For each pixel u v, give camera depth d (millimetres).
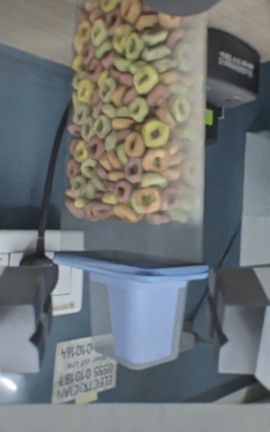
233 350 87
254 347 87
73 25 369
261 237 784
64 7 338
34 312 83
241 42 376
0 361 87
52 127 464
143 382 580
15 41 411
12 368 88
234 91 378
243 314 83
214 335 93
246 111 737
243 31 366
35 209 453
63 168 476
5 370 88
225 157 699
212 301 100
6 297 83
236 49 370
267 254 802
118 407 50
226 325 85
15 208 437
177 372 630
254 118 757
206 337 679
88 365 510
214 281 94
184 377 642
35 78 448
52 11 346
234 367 89
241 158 732
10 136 430
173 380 625
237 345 87
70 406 50
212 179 676
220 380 710
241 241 739
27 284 88
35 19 362
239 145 726
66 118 418
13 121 432
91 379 514
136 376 570
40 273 92
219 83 361
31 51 434
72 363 493
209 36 351
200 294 664
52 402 477
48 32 386
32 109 446
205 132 401
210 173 671
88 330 510
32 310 82
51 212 467
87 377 510
